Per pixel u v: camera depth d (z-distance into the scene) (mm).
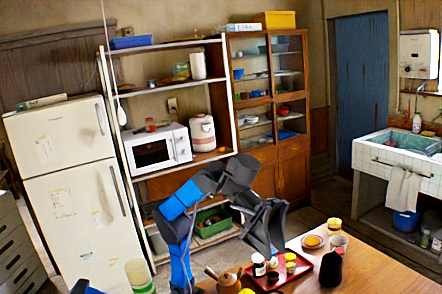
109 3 1963
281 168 2624
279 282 1074
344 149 3363
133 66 2176
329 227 1292
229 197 686
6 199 1818
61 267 1628
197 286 1107
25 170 1414
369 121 2934
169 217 811
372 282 996
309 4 2819
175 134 2007
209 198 2362
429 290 894
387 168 2072
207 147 2303
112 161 1648
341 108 3250
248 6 2507
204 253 2385
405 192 1872
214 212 2699
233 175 665
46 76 1858
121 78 2117
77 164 1553
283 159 2608
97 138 1575
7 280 1704
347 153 3337
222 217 2695
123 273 1848
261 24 2350
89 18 1925
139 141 1896
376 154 2138
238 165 648
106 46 2012
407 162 1901
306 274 1102
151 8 2121
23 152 1389
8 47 1674
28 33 1704
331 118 3301
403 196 1888
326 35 2981
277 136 2516
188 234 837
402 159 1934
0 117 1753
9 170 3712
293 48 2568
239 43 2546
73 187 1568
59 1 1789
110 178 1665
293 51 2580
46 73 1853
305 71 2495
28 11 1706
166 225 811
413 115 2333
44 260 2394
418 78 2178
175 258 884
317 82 3118
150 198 2515
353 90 3020
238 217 2675
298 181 2785
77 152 1537
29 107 1492
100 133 1577
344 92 3141
